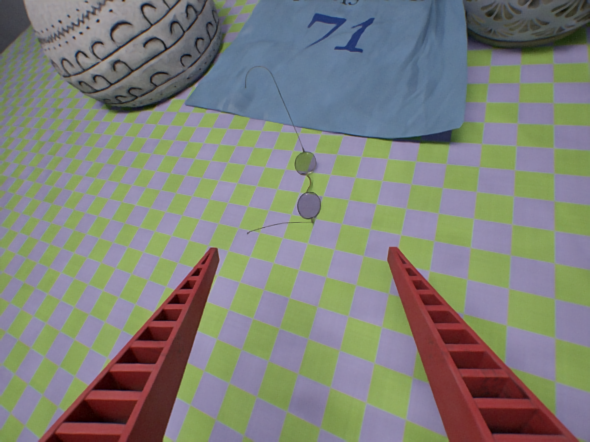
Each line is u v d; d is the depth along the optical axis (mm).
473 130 233
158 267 262
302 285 215
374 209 226
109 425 81
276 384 190
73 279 286
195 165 311
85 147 392
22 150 440
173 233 276
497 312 173
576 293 166
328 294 207
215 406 195
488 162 217
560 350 157
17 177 408
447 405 95
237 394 194
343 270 211
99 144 385
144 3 310
